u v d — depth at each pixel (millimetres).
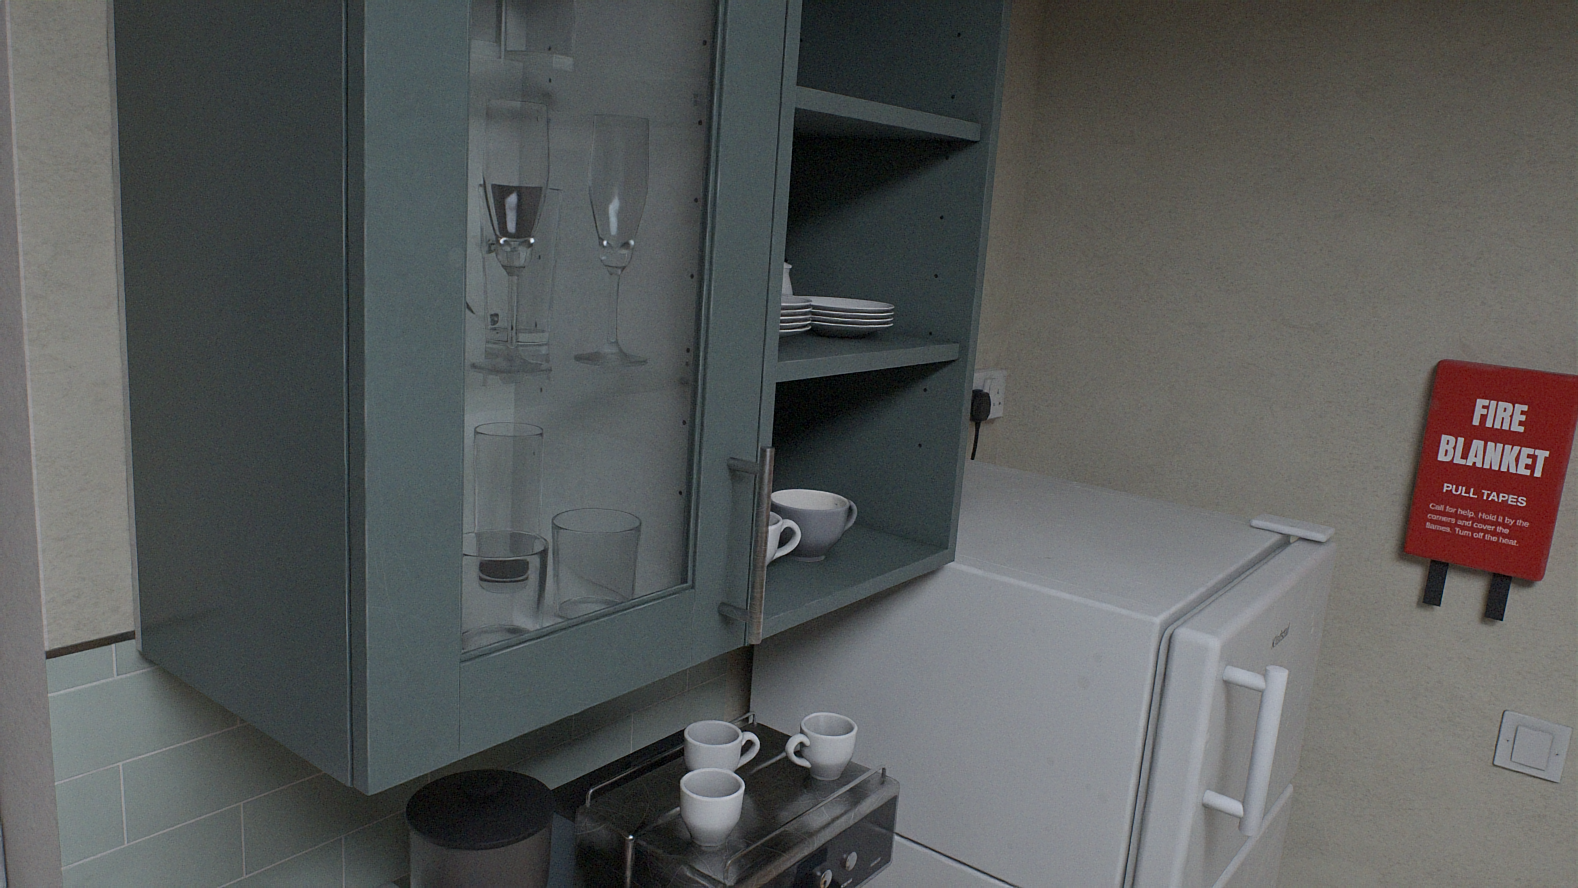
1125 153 1895
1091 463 1998
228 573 802
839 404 1368
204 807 991
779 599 1095
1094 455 1993
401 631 722
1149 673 1211
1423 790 1729
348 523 701
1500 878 1677
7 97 784
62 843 899
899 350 1160
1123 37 1874
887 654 1415
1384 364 1694
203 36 736
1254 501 1835
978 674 1339
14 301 818
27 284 812
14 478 860
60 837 897
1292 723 1555
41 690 879
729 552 977
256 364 743
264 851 1046
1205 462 1876
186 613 851
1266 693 1171
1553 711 1611
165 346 820
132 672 921
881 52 1275
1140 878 1244
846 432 1366
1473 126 1587
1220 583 1367
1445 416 1616
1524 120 1549
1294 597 1414
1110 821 1257
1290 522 1600
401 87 654
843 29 1301
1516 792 1652
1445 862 1721
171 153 781
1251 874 1522
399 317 680
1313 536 1554
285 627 761
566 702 852
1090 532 1521
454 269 705
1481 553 1608
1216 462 1865
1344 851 1811
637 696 1426
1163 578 1340
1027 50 1928
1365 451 1725
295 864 1075
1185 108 1827
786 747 1212
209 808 995
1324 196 1717
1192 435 1884
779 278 964
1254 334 1804
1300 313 1758
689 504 935
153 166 799
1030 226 2015
